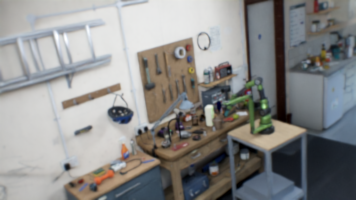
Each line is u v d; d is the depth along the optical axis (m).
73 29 2.776
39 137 2.827
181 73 3.737
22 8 2.571
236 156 4.301
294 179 4.062
